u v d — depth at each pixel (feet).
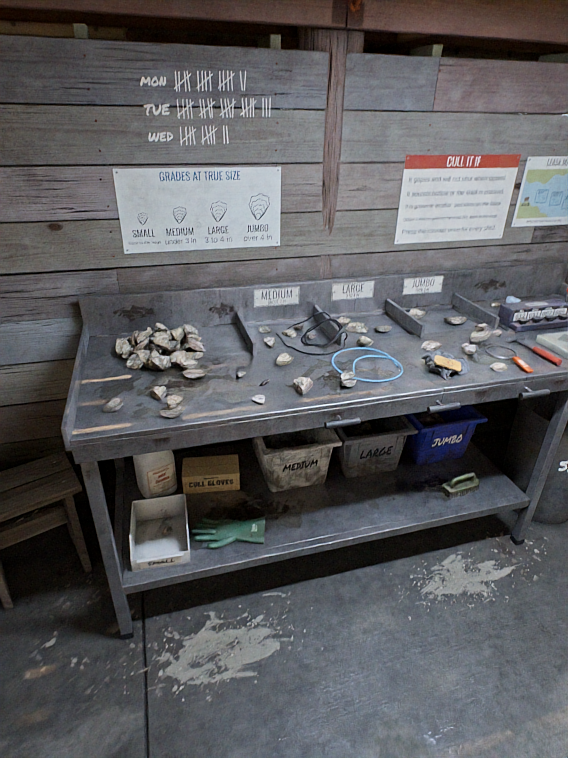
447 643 5.744
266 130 5.818
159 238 6.064
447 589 6.392
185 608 6.097
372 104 6.007
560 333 6.330
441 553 6.924
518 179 7.045
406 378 5.388
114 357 5.738
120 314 6.218
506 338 6.285
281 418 4.691
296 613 6.059
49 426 6.872
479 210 7.103
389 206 6.701
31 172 5.369
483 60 6.120
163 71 5.260
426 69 5.986
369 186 6.489
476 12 5.727
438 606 6.175
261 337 6.441
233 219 6.201
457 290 7.471
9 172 5.313
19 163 5.299
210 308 6.512
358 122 6.063
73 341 6.390
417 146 6.410
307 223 6.498
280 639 5.751
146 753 4.748
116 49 5.059
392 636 5.810
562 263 7.786
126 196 5.737
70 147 5.358
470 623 5.975
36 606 6.090
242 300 6.584
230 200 6.081
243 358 5.766
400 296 7.241
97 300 6.056
